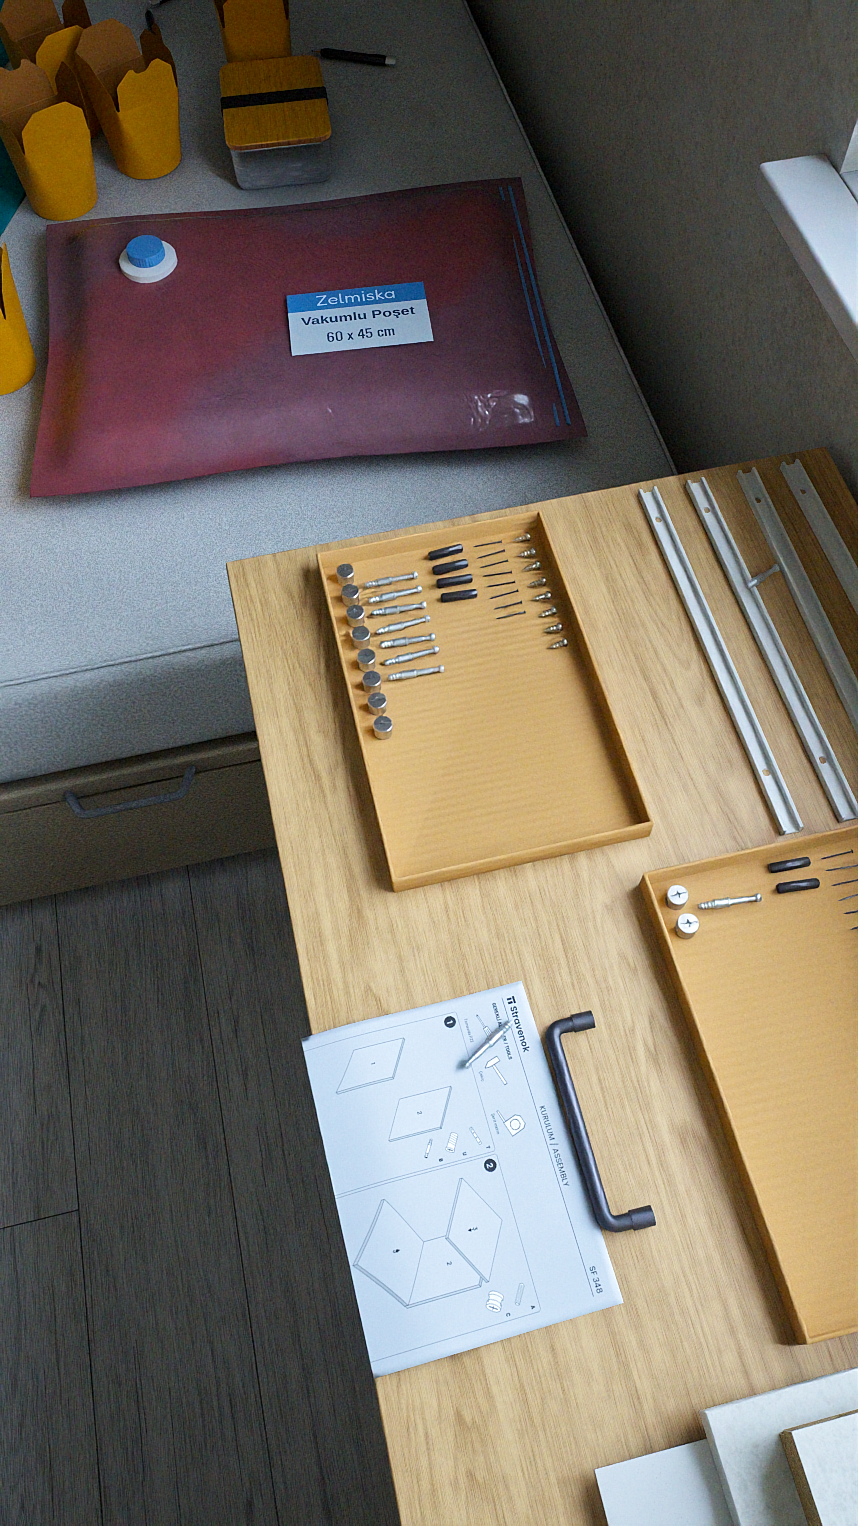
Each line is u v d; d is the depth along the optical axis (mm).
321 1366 1339
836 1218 709
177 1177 1445
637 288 1447
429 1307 686
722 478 1006
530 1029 773
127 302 1322
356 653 921
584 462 1280
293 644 931
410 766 870
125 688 1203
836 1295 688
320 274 1338
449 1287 693
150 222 1387
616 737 866
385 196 1450
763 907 809
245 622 942
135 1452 1301
